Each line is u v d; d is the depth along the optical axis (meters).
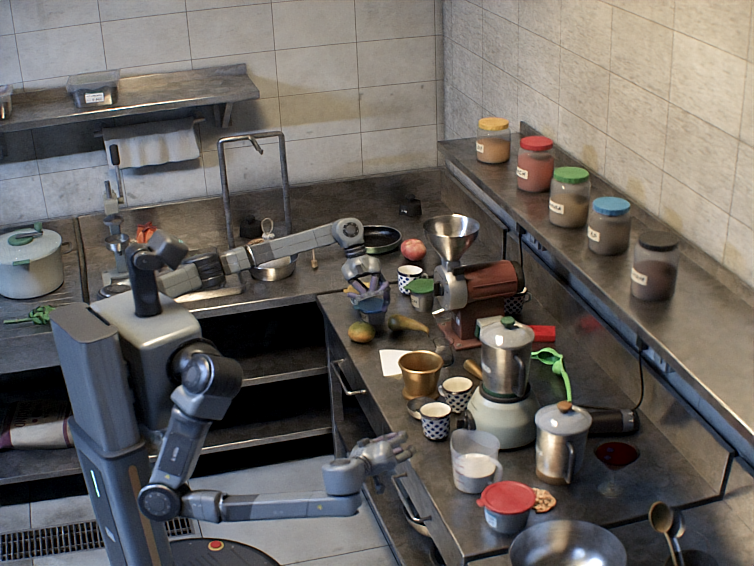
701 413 2.527
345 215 4.081
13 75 3.506
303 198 4.029
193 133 3.723
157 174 3.850
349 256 3.004
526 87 3.210
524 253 3.425
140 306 2.408
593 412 2.693
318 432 3.835
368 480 3.389
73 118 3.381
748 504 2.306
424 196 4.163
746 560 2.215
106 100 3.431
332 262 3.705
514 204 2.763
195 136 3.775
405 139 4.044
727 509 2.385
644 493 2.466
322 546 3.505
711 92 2.215
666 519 2.052
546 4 2.936
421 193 4.153
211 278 2.912
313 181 4.035
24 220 3.799
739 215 2.210
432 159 4.120
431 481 2.556
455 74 3.813
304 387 4.090
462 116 3.833
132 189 3.854
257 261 3.002
